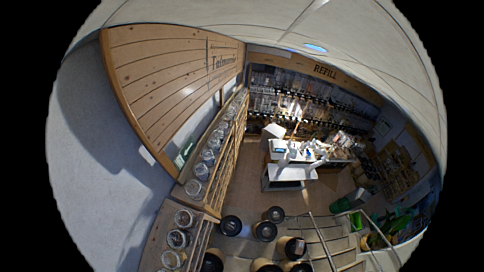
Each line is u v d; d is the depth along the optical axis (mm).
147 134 395
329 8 103
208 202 961
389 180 2192
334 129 3560
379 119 3347
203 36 558
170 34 317
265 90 2481
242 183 2618
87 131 152
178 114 606
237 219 1407
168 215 595
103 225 155
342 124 3296
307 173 2114
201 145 1031
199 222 614
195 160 1001
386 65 181
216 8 219
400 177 1760
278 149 2317
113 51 127
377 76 426
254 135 3910
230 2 180
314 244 1247
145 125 375
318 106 3154
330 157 2304
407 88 160
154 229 489
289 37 584
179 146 852
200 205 719
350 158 2394
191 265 484
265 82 2636
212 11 243
